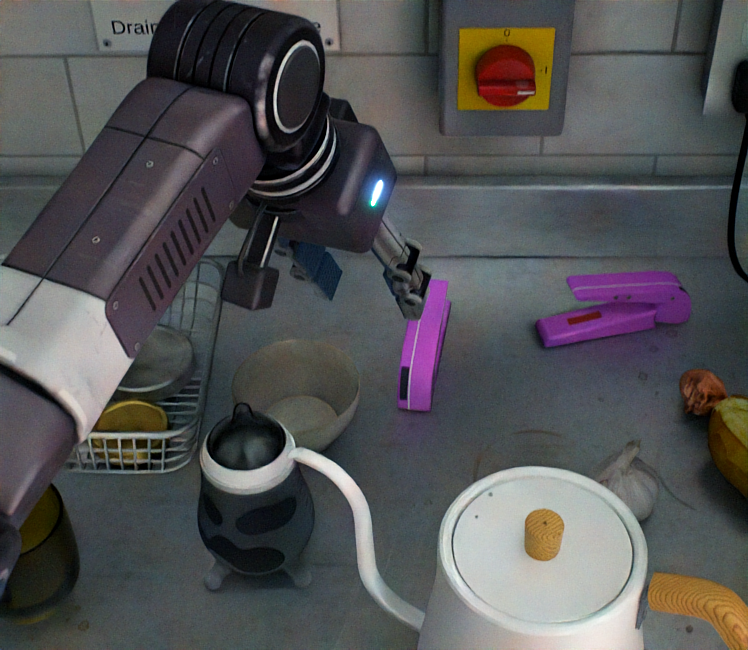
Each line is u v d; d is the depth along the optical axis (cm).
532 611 66.4
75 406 54.3
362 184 71.8
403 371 100.9
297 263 86.5
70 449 55.1
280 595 90.1
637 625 69.5
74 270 55.5
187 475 98.4
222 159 60.5
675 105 107.4
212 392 104.9
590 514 71.0
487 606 66.4
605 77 105.8
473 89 99.3
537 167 112.2
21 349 53.1
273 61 61.4
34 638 87.9
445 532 70.0
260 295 72.1
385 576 91.1
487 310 111.6
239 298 72.1
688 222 113.4
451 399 103.8
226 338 109.7
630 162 111.5
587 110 108.0
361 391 104.7
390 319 111.0
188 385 104.8
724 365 105.9
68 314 54.2
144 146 59.3
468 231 114.8
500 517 71.0
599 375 105.4
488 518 71.0
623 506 71.0
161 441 98.9
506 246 115.9
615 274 107.1
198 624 88.5
